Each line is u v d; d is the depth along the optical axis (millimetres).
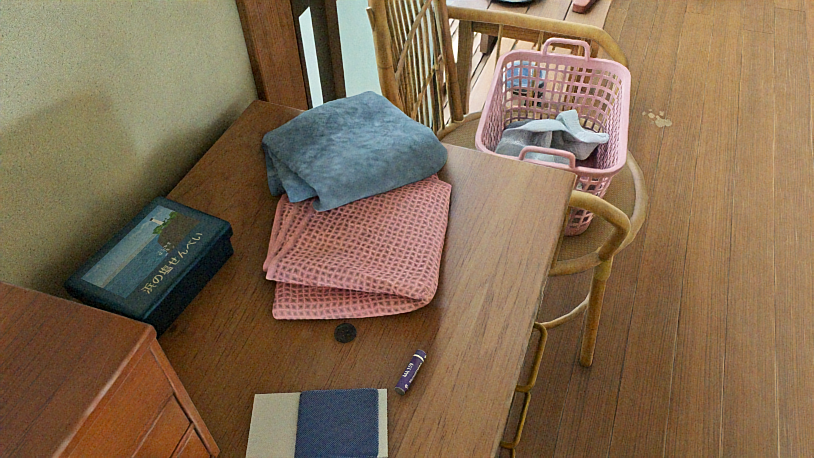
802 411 1512
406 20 1266
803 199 1981
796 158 2108
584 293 1748
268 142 795
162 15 746
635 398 1535
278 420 577
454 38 2665
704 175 2060
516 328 648
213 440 546
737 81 2403
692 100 2329
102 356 397
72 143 668
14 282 645
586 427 1487
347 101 833
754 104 2306
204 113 869
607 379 1570
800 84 2382
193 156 871
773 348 1626
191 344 641
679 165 2094
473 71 2458
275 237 707
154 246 665
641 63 2496
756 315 1693
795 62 2479
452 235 736
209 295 682
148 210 701
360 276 656
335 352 632
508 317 658
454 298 675
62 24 621
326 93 1253
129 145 748
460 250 720
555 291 1754
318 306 653
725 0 2808
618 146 1254
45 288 685
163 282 633
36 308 423
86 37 651
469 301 672
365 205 740
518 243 726
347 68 1324
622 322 1682
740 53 2528
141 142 766
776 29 2641
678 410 1514
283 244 699
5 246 624
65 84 641
